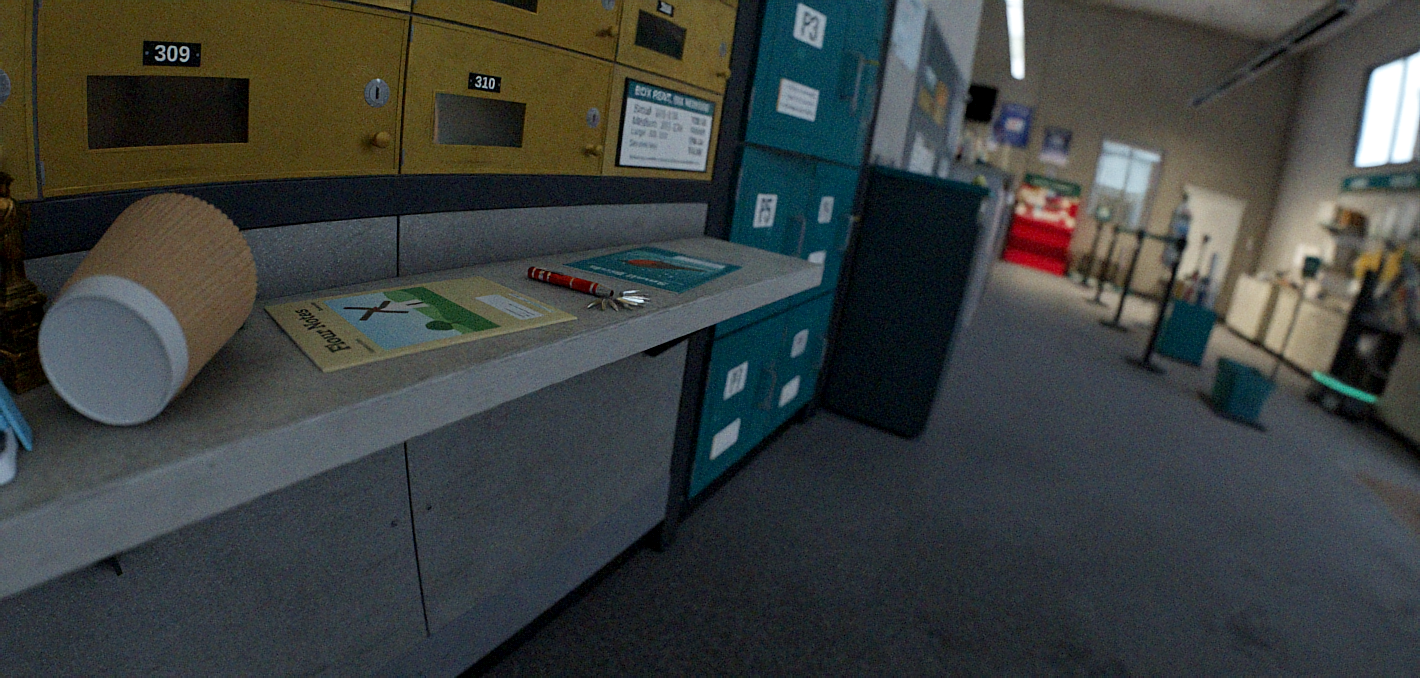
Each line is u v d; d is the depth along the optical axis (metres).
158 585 0.362
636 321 0.497
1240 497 1.804
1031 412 2.408
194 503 0.211
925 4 1.973
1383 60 3.815
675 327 0.558
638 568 1.190
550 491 0.835
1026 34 8.049
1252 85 6.449
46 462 0.173
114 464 0.187
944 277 1.792
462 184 0.553
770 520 1.426
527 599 0.854
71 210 0.261
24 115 0.218
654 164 0.824
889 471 1.745
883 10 1.498
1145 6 6.790
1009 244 9.084
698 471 1.268
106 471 0.182
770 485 1.584
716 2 0.829
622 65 0.709
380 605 0.596
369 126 0.446
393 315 0.411
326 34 0.383
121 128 0.781
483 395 0.364
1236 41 6.411
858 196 1.790
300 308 0.395
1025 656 1.033
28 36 0.204
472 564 0.723
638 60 0.724
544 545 0.858
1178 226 4.989
